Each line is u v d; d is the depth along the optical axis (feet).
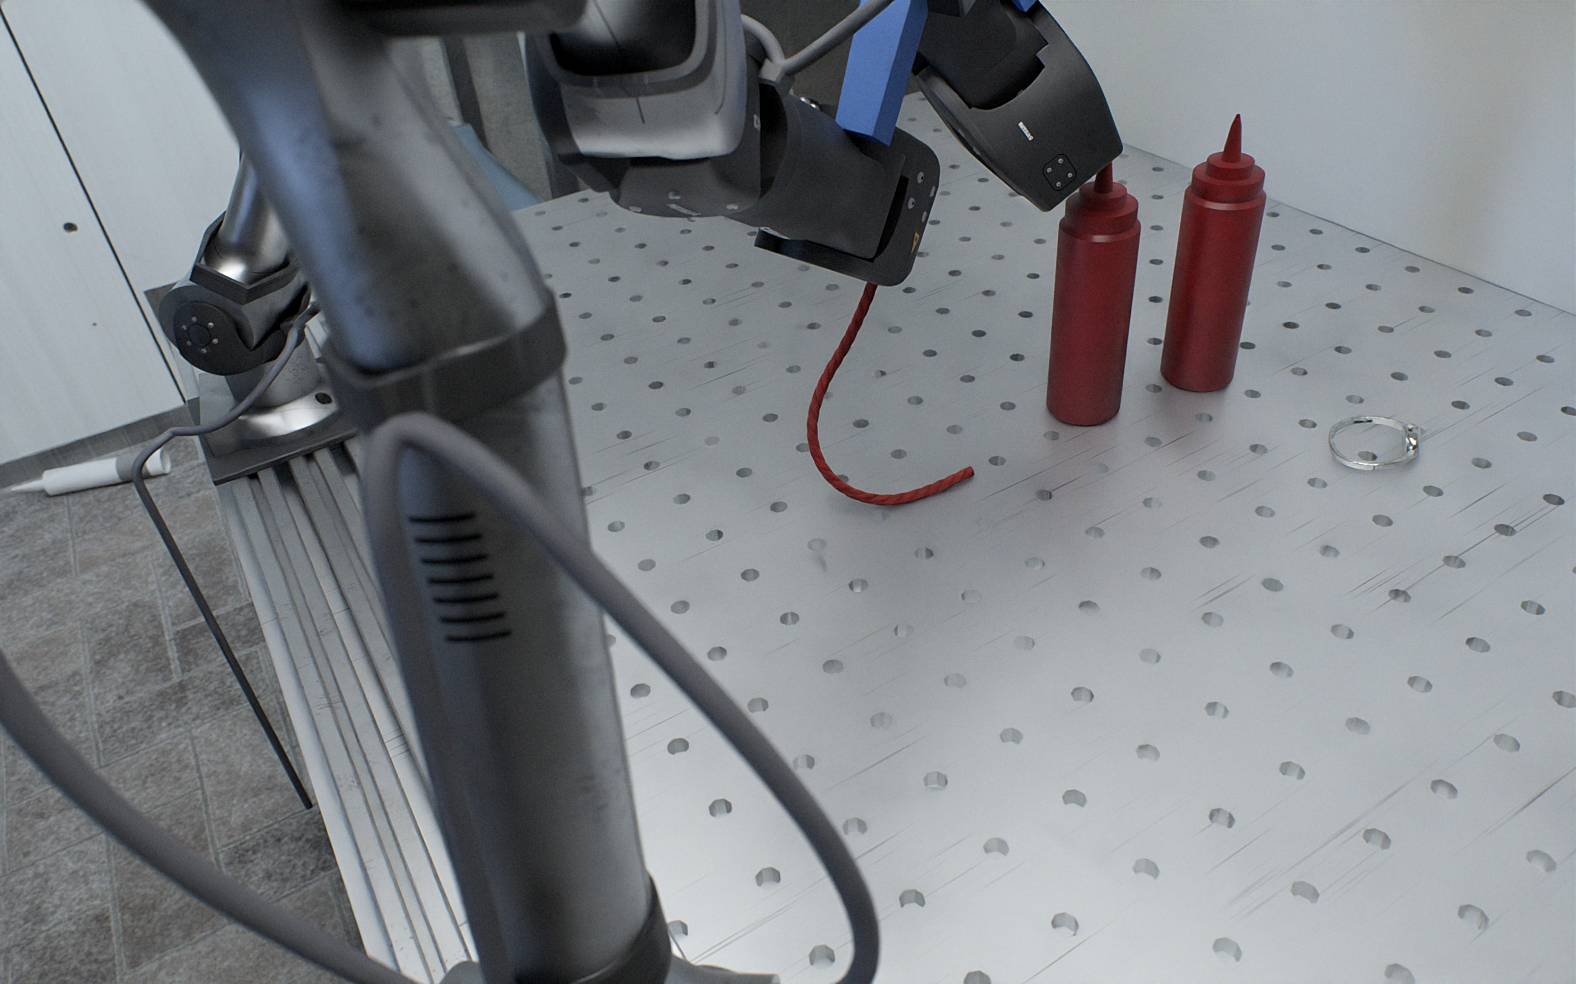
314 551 2.639
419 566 0.799
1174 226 3.630
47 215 6.641
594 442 2.908
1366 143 3.366
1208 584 2.326
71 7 6.221
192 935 4.544
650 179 1.484
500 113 7.933
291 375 2.792
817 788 1.996
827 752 2.058
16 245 6.633
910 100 4.746
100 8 6.292
